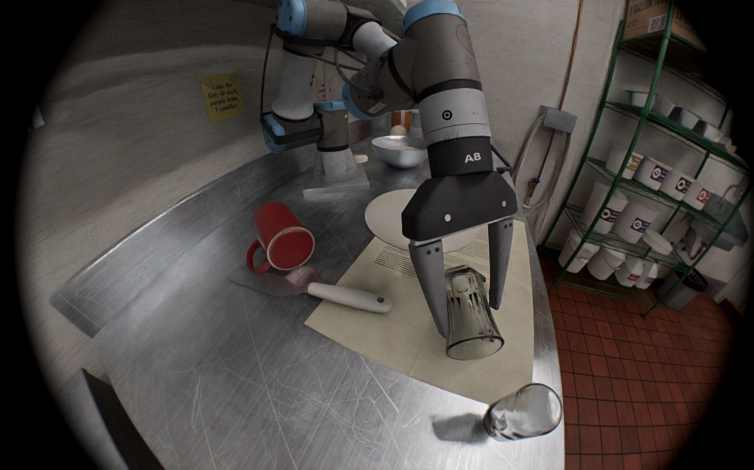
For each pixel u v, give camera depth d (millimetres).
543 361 215
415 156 635
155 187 285
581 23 693
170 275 305
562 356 968
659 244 866
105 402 132
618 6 521
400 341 250
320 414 178
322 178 560
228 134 408
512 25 875
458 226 181
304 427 166
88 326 168
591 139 1012
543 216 1490
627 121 866
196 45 259
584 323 1120
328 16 246
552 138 1146
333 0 280
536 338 242
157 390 157
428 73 155
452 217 177
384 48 280
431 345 245
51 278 124
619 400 678
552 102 1043
